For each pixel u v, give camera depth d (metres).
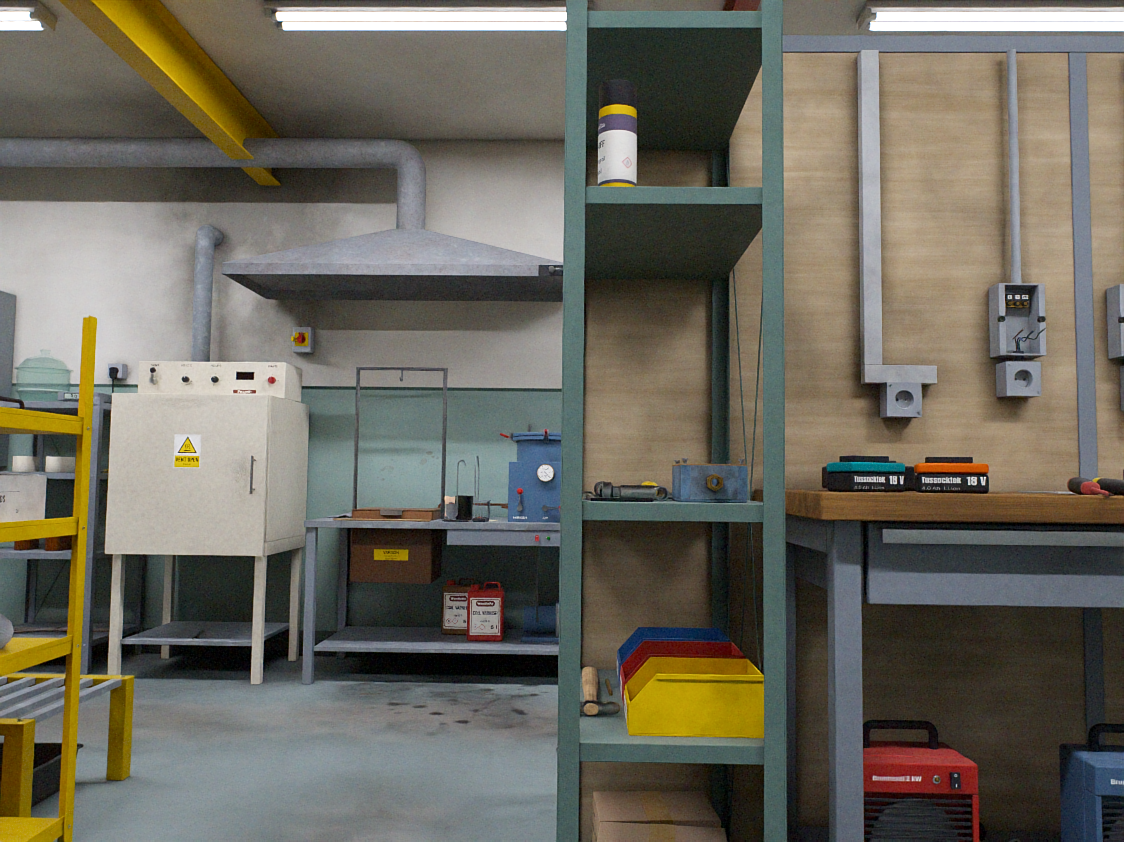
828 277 2.085
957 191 2.092
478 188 4.823
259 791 2.662
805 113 2.113
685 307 2.088
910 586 1.501
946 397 2.060
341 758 2.984
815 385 2.069
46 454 4.777
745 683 1.495
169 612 4.584
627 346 2.085
